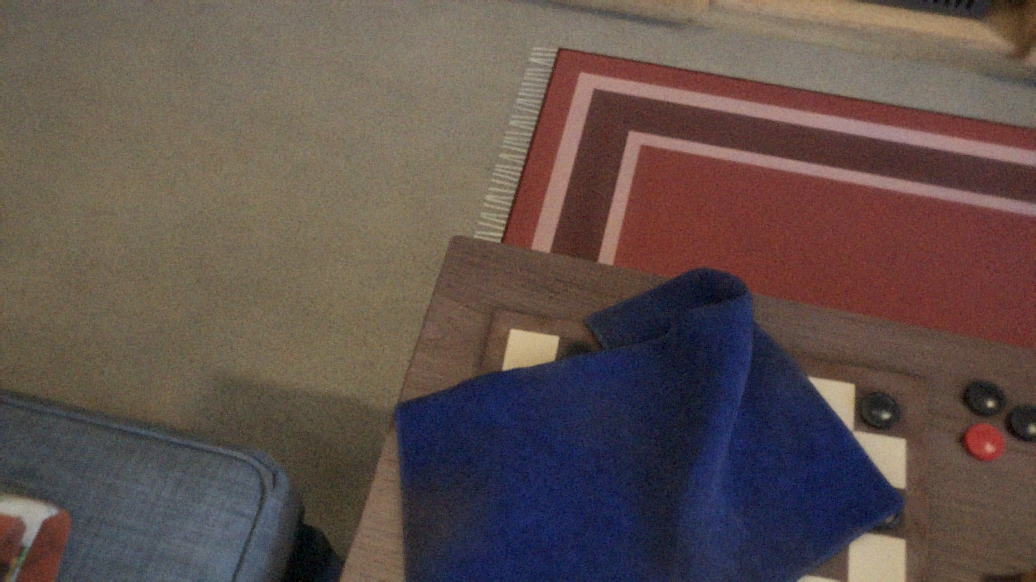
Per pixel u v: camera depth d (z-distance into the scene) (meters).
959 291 1.410
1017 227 1.460
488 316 0.904
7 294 1.442
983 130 1.546
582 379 0.842
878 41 1.605
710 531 0.772
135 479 0.845
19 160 1.559
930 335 0.887
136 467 0.853
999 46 1.541
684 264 1.439
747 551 0.778
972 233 1.456
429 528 0.793
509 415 0.834
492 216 1.492
